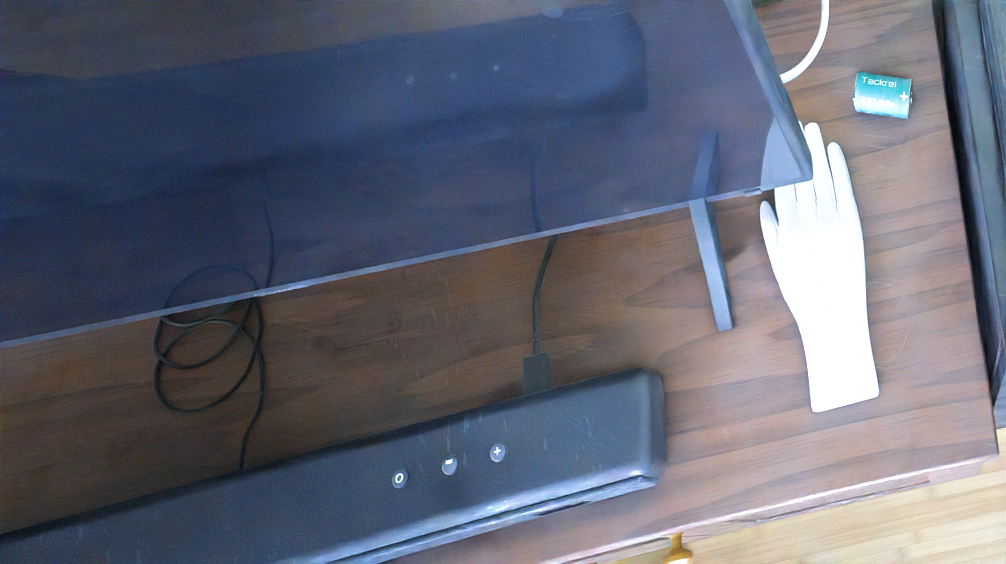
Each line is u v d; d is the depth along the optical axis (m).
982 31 0.742
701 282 0.870
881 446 0.823
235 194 0.645
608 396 0.784
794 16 0.938
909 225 0.875
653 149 0.698
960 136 0.962
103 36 0.481
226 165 0.609
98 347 0.879
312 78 0.537
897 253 0.869
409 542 0.768
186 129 0.565
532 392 0.811
